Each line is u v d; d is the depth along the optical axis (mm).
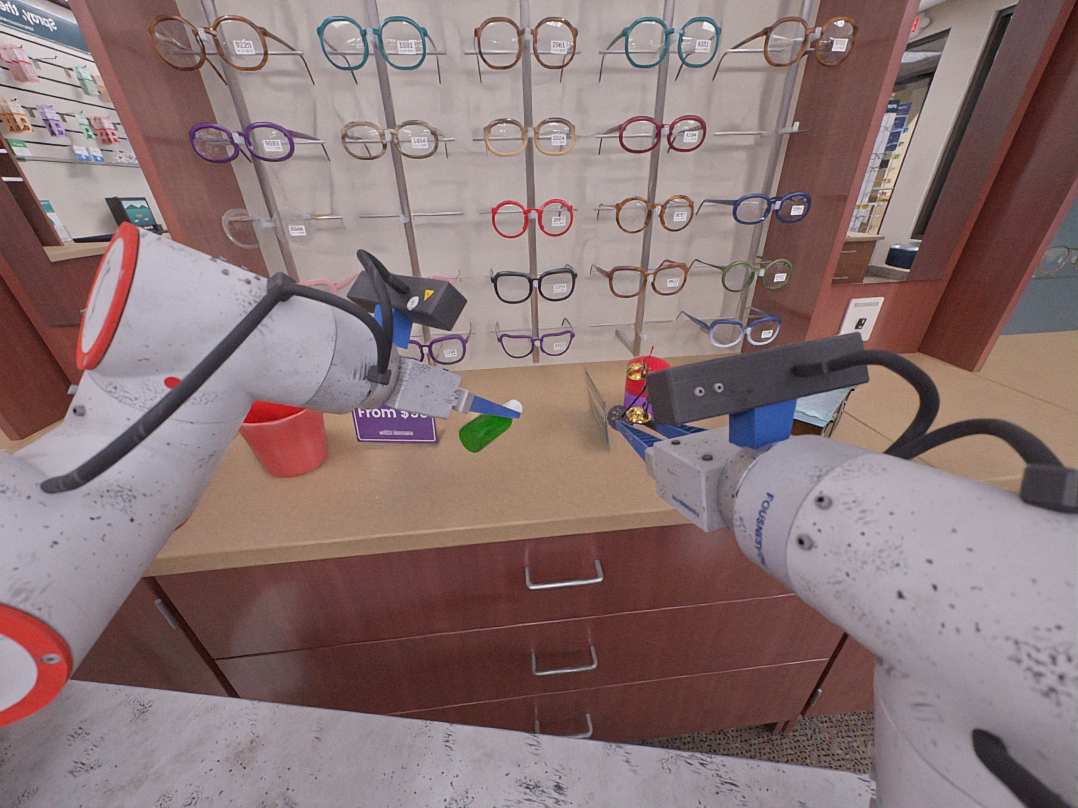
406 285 314
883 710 159
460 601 566
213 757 319
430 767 309
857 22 583
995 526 126
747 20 646
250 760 316
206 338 216
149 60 520
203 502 520
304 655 588
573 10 619
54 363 724
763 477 200
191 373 180
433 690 664
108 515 191
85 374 224
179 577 493
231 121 641
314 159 675
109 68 468
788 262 679
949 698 127
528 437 634
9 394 657
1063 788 107
